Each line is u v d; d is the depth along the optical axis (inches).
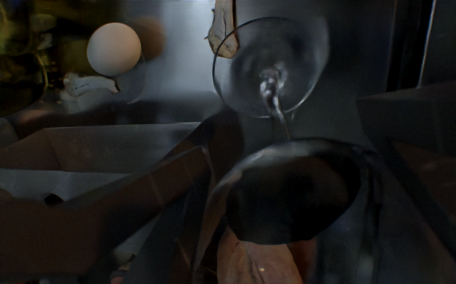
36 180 11.31
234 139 12.11
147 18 11.17
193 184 3.66
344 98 9.91
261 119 11.31
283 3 9.33
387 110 2.77
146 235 10.33
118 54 10.46
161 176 3.09
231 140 12.18
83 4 11.88
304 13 9.24
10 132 16.33
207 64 11.12
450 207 2.30
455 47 8.25
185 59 11.35
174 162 3.38
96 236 2.17
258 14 9.73
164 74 11.95
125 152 14.54
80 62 13.20
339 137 10.54
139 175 2.97
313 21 9.25
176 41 11.16
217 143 12.48
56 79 14.17
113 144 14.60
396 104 2.55
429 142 2.20
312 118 10.59
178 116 12.59
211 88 11.49
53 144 16.26
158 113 12.89
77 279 21.74
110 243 2.27
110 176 9.66
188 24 10.71
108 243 2.25
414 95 2.37
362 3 8.59
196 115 12.25
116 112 13.72
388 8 8.42
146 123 13.37
